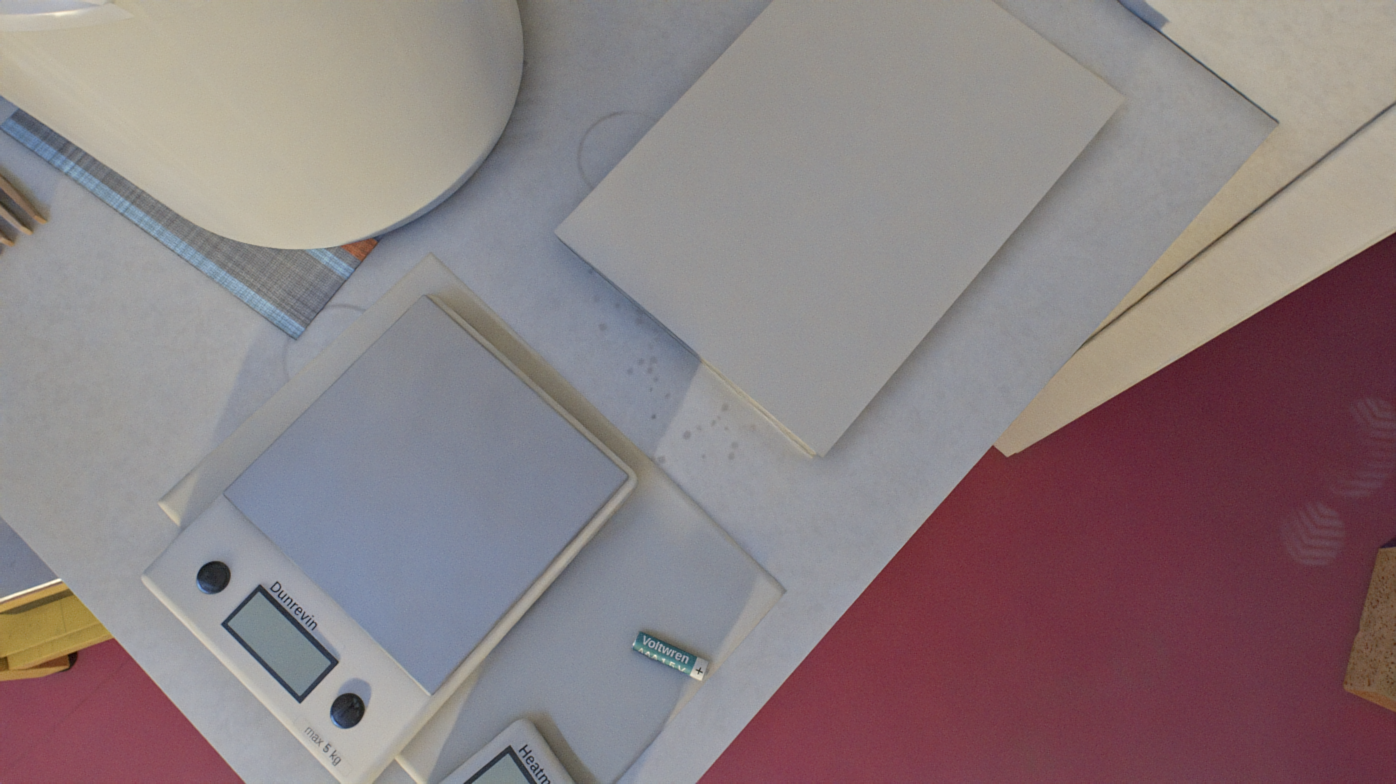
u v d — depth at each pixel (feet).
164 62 1.371
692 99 2.118
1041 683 4.571
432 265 2.088
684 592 1.930
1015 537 4.728
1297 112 2.130
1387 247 5.091
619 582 1.934
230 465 1.985
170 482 1.977
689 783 1.849
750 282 2.021
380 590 1.835
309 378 2.028
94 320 2.055
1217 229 2.584
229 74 1.436
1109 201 2.133
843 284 2.022
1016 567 4.695
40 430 2.000
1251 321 4.993
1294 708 4.555
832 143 2.096
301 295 2.064
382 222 2.034
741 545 1.953
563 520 1.868
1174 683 4.576
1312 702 4.562
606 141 2.160
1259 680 4.582
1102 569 4.696
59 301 2.064
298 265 2.080
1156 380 4.917
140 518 1.960
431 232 2.107
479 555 1.851
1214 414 4.878
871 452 2.000
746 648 1.907
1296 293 5.030
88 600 1.922
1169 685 4.573
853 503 1.975
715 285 2.019
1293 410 4.886
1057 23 2.235
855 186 2.073
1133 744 4.511
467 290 2.075
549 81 2.193
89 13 1.201
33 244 2.093
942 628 4.626
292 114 1.581
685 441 2.002
